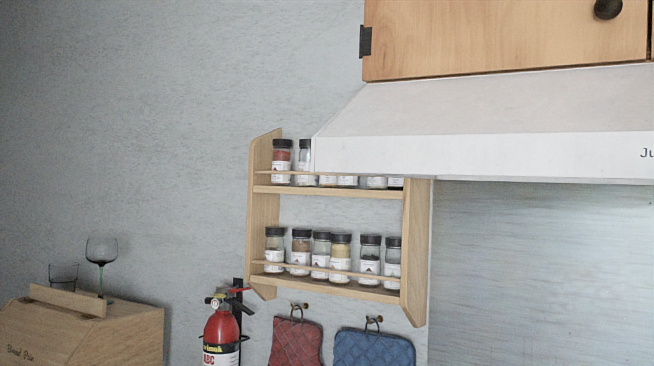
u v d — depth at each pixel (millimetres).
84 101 1726
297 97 1295
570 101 618
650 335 906
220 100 1424
